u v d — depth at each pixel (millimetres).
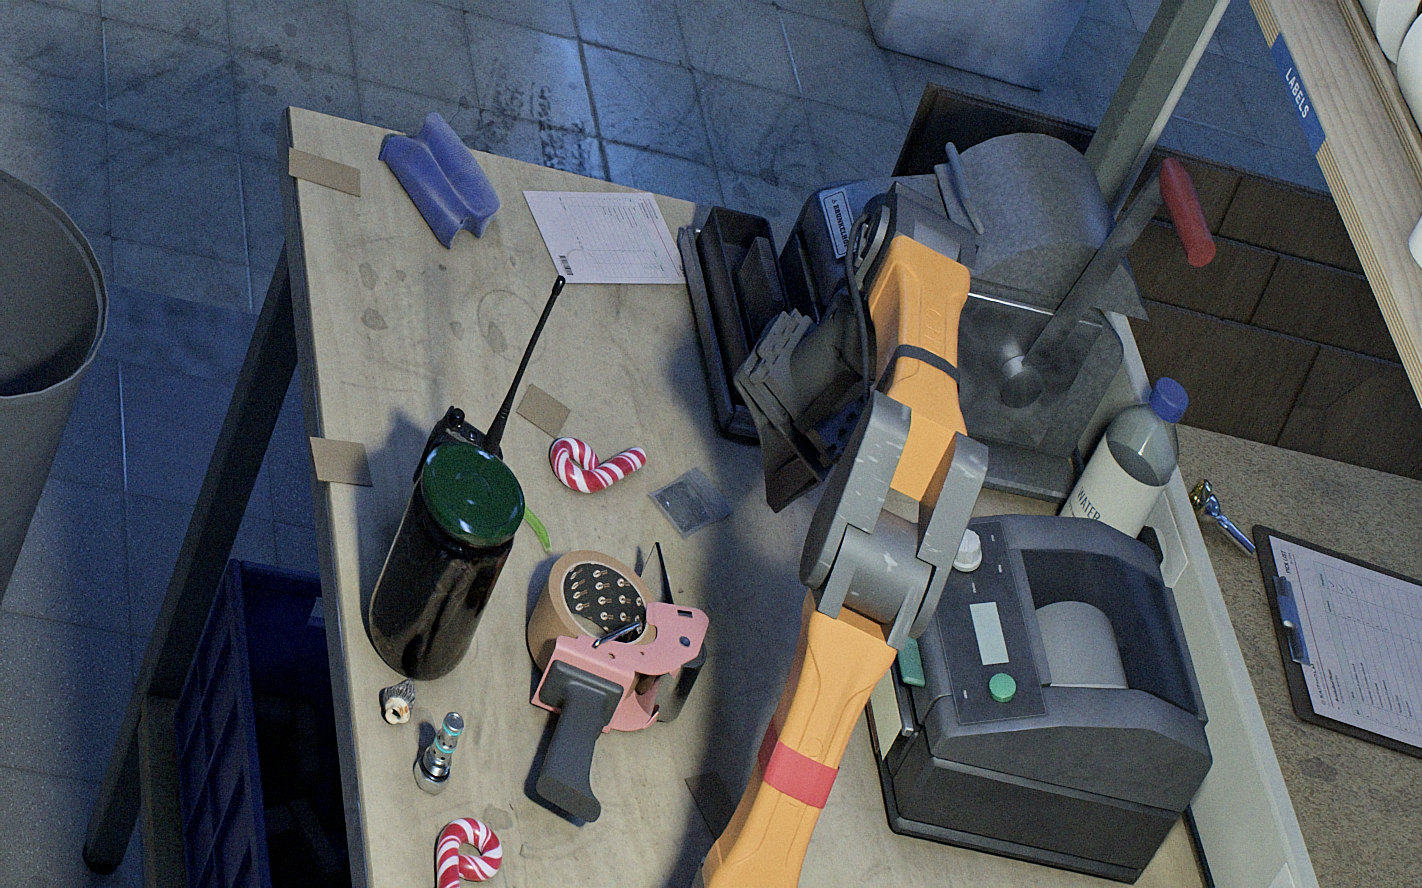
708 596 2480
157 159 4033
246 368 2838
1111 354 2655
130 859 3265
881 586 1983
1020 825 2363
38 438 3124
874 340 2201
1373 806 2732
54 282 3268
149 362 3776
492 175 2743
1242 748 2441
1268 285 3415
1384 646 2888
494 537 2210
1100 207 2630
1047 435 2711
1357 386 3346
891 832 2375
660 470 2560
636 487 2536
